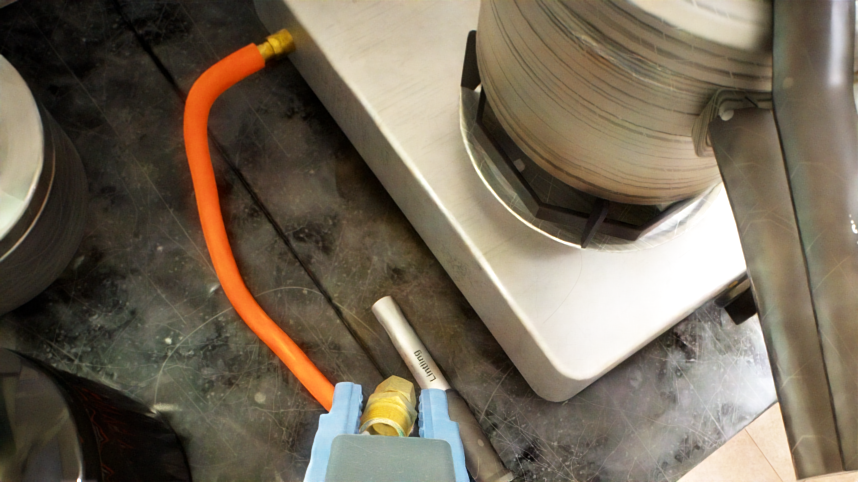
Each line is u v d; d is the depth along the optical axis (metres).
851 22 0.208
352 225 0.457
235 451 0.425
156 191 0.437
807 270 0.211
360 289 0.452
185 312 0.430
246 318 0.424
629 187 0.328
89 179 0.430
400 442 0.154
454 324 0.460
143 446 0.352
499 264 0.380
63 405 0.286
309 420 0.435
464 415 0.428
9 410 0.274
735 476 1.398
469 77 0.380
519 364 0.429
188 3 0.457
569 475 0.460
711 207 0.409
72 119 0.433
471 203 0.382
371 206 0.461
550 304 0.382
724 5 0.211
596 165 0.318
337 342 0.445
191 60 0.453
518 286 0.380
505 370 0.462
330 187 0.458
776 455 1.421
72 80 0.437
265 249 0.445
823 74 0.208
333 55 0.380
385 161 0.405
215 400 0.427
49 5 0.440
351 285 0.451
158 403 0.420
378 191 0.463
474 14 0.398
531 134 0.321
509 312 0.387
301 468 0.430
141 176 0.436
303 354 0.428
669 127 0.279
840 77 0.210
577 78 0.270
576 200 0.393
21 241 0.371
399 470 0.142
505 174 0.384
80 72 0.438
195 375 0.426
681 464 0.476
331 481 0.135
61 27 0.440
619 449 0.469
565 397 0.429
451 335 0.459
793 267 0.235
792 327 0.232
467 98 0.389
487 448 0.427
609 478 0.465
